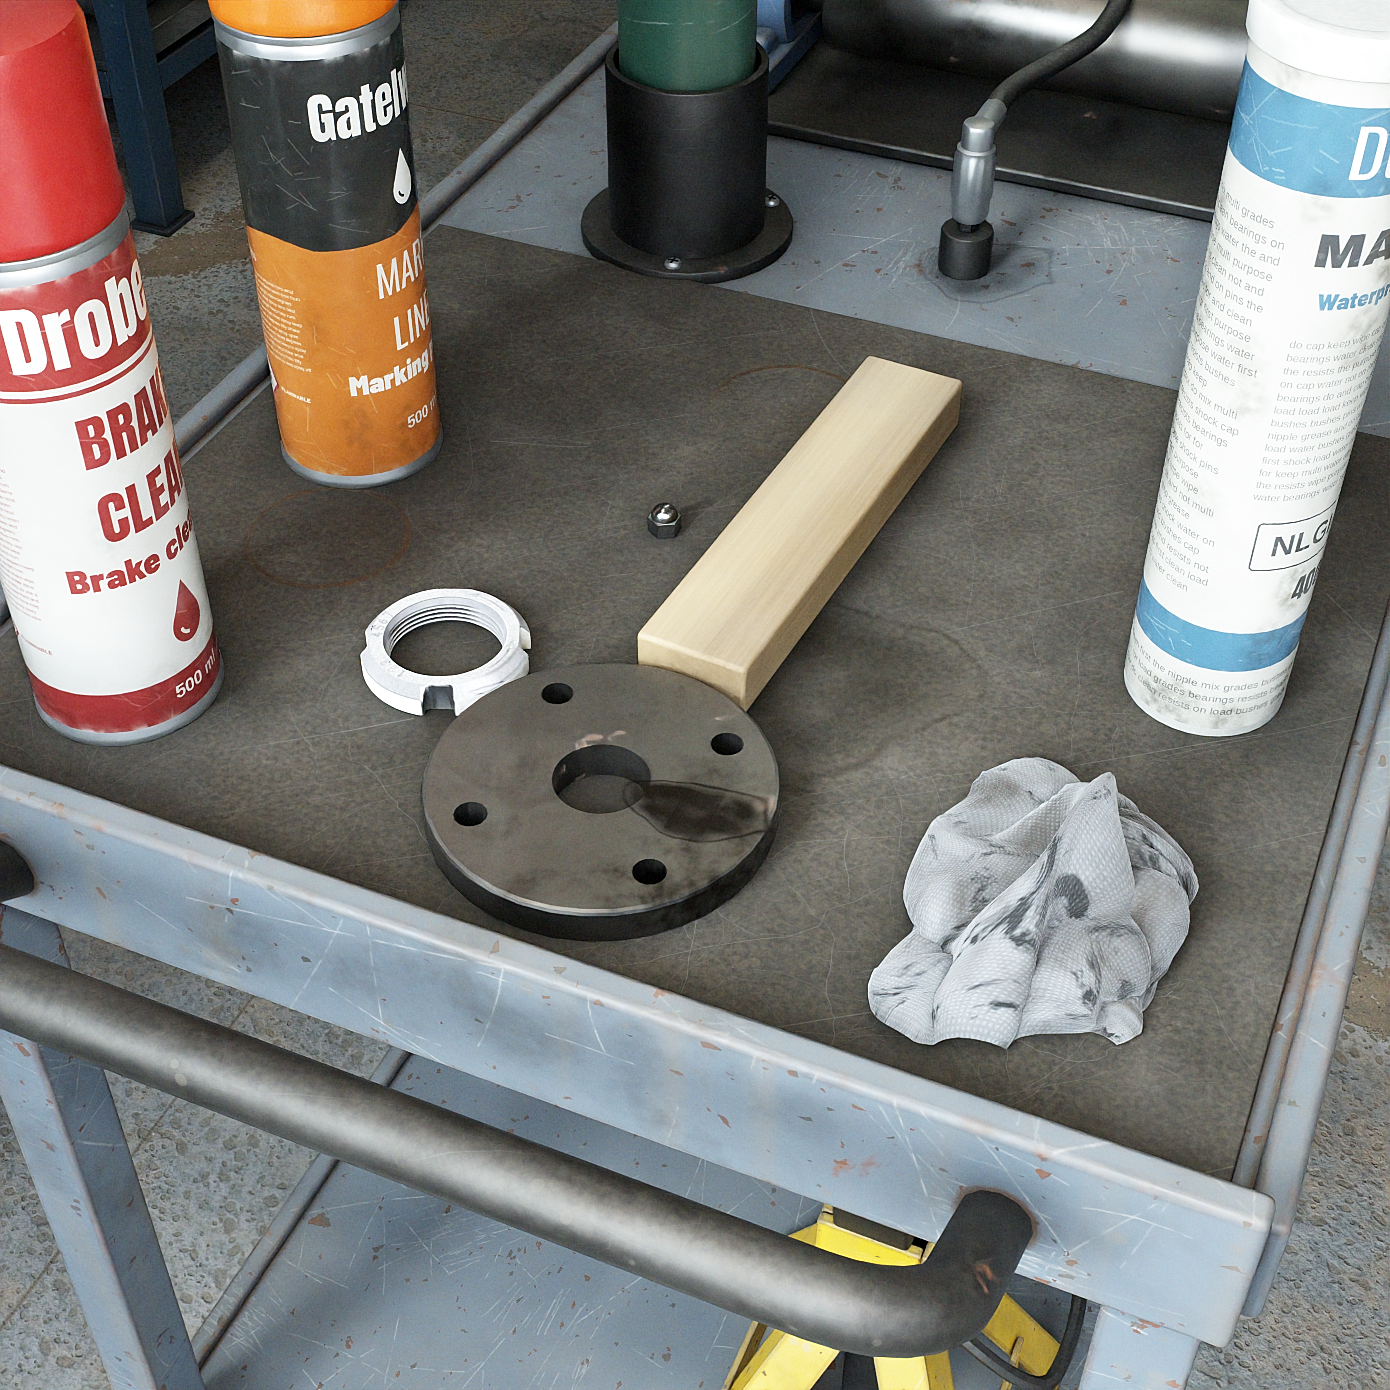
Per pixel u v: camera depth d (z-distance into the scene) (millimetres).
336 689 696
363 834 644
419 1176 513
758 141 892
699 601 698
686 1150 602
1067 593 737
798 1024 588
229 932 629
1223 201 572
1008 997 579
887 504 761
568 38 2970
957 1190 559
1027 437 811
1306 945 615
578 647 713
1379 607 731
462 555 752
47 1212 859
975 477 790
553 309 883
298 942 616
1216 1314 547
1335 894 623
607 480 788
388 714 687
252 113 683
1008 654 711
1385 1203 1478
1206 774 666
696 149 874
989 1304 501
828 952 608
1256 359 583
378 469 779
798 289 902
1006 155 981
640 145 879
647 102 863
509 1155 508
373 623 705
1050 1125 538
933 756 672
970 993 579
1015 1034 580
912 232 940
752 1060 559
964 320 882
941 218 950
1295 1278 1432
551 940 611
